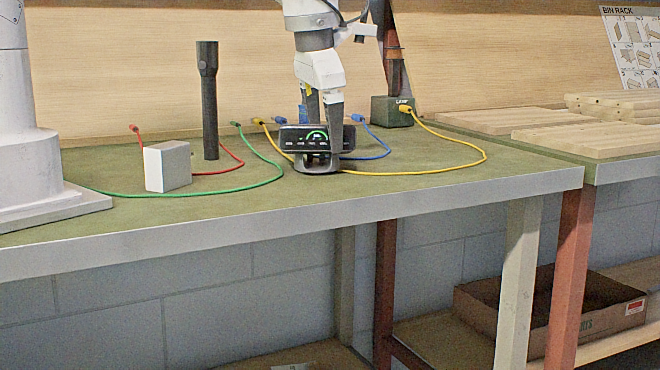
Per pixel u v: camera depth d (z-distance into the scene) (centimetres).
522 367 113.1
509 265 108.6
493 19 164.3
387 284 172.9
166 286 147.2
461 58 156.2
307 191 84.3
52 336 137.4
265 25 134.5
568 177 99.5
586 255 114.1
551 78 168.2
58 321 137.2
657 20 194.7
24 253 63.7
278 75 132.9
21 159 68.9
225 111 125.7
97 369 144.0
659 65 189.5
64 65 114.4
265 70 131.8
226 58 128.7
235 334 159.0
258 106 129.1
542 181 96.9
